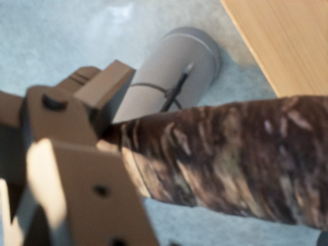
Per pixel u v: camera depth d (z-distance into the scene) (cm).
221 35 103.5
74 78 9.4
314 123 7.7
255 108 8.7
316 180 7.7
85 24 121.3
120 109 82.0
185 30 104.4
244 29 19.1
